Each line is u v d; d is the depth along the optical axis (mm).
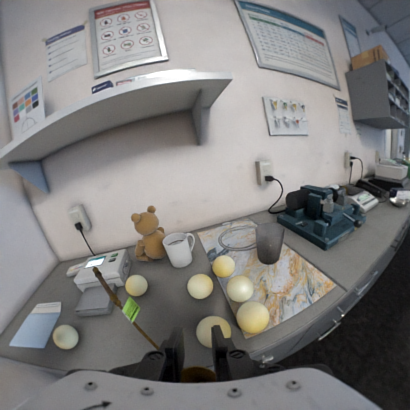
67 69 307
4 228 299
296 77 498
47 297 340
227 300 300
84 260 579
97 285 373
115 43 314
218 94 387
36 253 447
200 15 314
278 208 707
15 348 133
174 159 560
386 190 532
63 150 441
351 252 294
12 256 311
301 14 311
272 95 526
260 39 393
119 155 509
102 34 276
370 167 866
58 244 564
